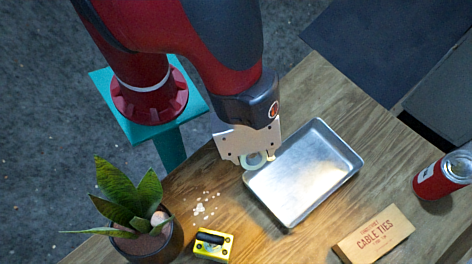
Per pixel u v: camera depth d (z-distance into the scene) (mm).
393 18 2158
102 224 1641
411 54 2098
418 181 797
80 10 527
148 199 520
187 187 777
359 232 735
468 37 1508
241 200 778
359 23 2140
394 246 775
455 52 1555
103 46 592
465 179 718
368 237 734
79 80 1867
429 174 758
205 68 344
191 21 296
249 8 302
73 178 1700
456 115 1710
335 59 2058
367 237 733
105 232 501
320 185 803
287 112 861
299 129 803
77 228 1626
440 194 772
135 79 674
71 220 1635
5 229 1600
